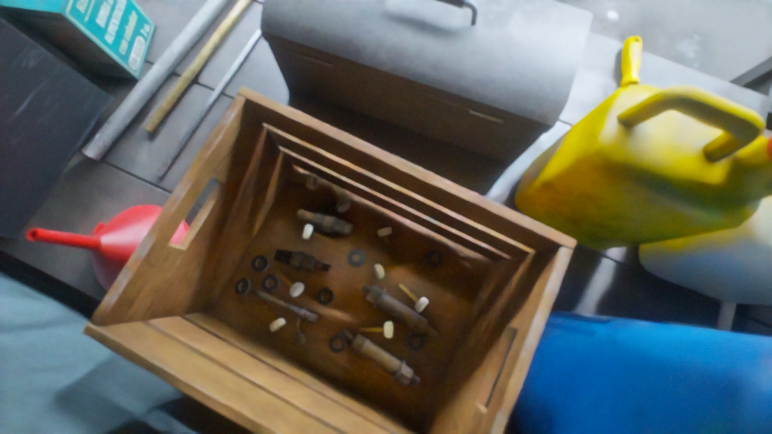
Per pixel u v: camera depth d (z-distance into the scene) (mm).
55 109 517
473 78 428
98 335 300
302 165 513
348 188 511
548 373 417
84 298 606
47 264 534
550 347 436
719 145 307
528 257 385
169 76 603
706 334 267
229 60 610
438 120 515
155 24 626
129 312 335
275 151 467
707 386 232
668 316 513
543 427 387
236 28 624
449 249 525
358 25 439
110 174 565
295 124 355
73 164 569
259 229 533
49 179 551
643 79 598
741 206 321
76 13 476
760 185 307
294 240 529
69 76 516
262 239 529
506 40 433
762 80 639
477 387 352
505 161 561
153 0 638
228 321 504
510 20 440
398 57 437
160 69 579
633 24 854
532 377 450
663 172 327
